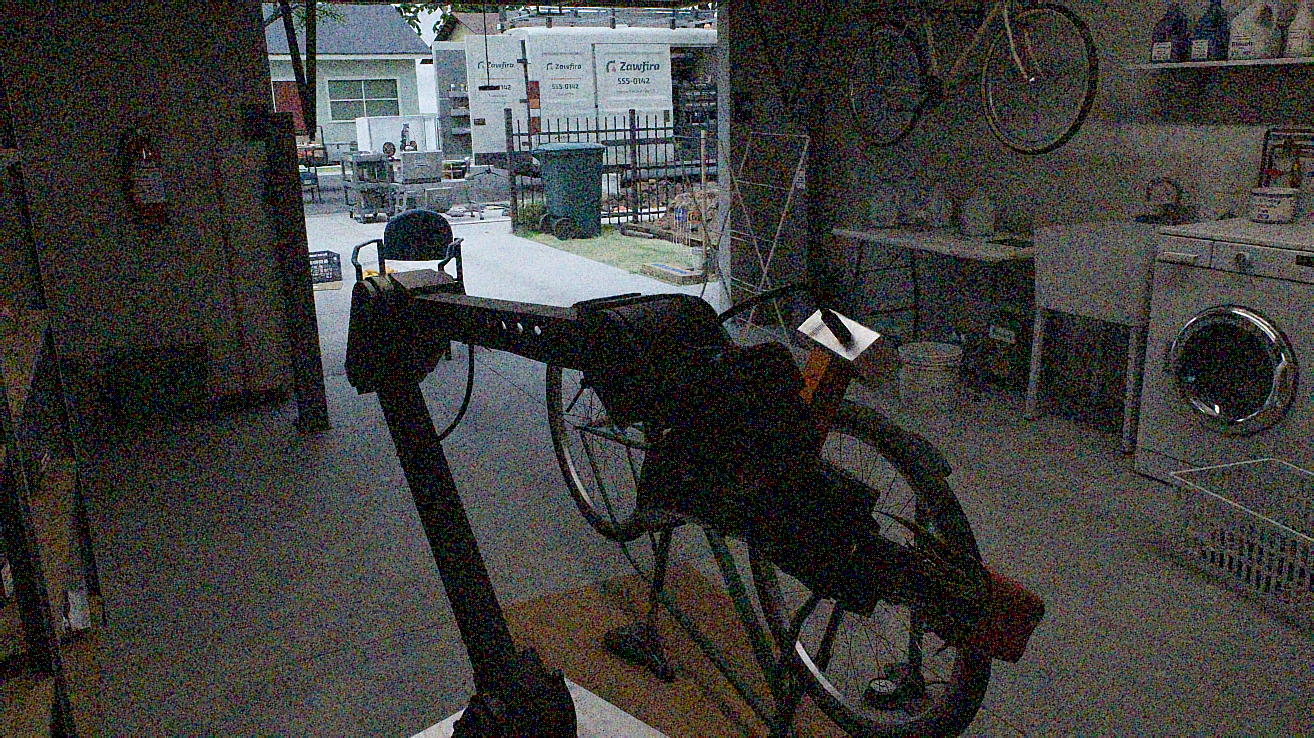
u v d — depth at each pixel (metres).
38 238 4.753
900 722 1.825
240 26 4.951
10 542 1.718
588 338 0.634
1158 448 3.846
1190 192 4.388
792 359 0.568
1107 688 2.566
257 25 4.984
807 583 0.609
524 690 0.889
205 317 5.171
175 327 5.115
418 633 2.914
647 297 0.651
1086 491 3.809
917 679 2.524
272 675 2.719
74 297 4.876
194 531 3.651
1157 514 3.591
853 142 6.345
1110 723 2.426
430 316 0.881
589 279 8.471
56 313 4.856
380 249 6.212
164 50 4.823
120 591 3.212
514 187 11.329
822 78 6.528
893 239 5.216
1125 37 4.558
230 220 5.124
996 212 5.384
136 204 4.791
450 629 2.932
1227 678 2.596
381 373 0.979
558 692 0.912
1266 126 4.058
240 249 5.176
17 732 1.607
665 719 2.478
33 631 1.765
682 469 0.577
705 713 2.498
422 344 0.954
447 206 13.671
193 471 4.251
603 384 0.629
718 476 0.560
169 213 4.891
